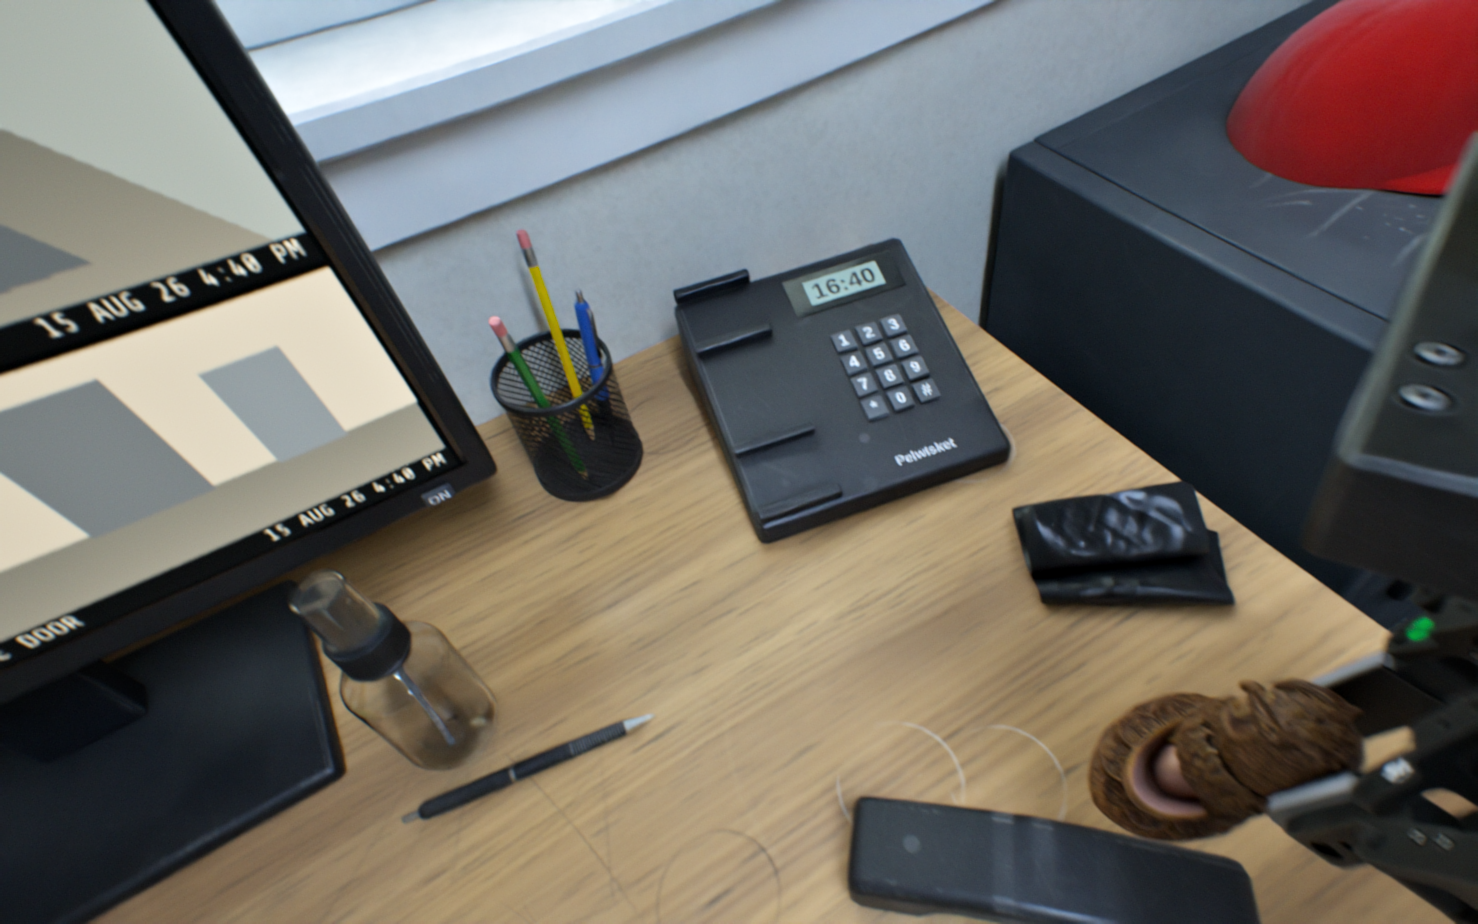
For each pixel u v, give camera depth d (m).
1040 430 0.609
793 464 0.574
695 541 0.578
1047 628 0.508
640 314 0.696
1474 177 0.197
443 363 0.631
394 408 0.433
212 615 0.566
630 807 0.466
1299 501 0.680
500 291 0.617
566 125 0.554
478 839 0.465
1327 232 0.650
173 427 0.385
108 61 0.300
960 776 0.457
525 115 0.537
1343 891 0.411
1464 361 0.157
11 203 0.312
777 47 0.598
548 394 0.691
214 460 0.404
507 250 0.600
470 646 0.544
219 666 0.540
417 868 0.460
